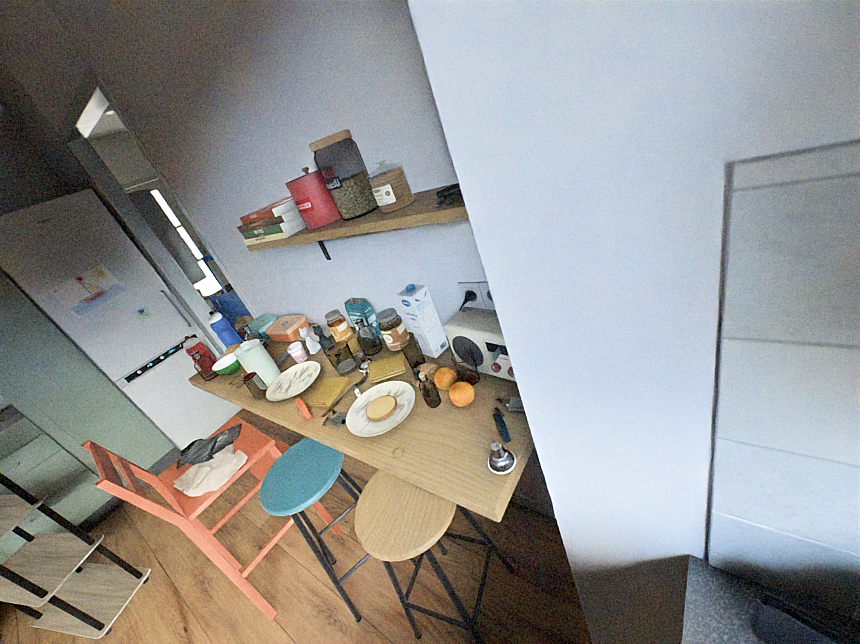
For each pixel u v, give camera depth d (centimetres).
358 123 91.0
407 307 104.5
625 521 55.2
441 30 30.2
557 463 56.2
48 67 166.8
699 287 30.7
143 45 119.8
